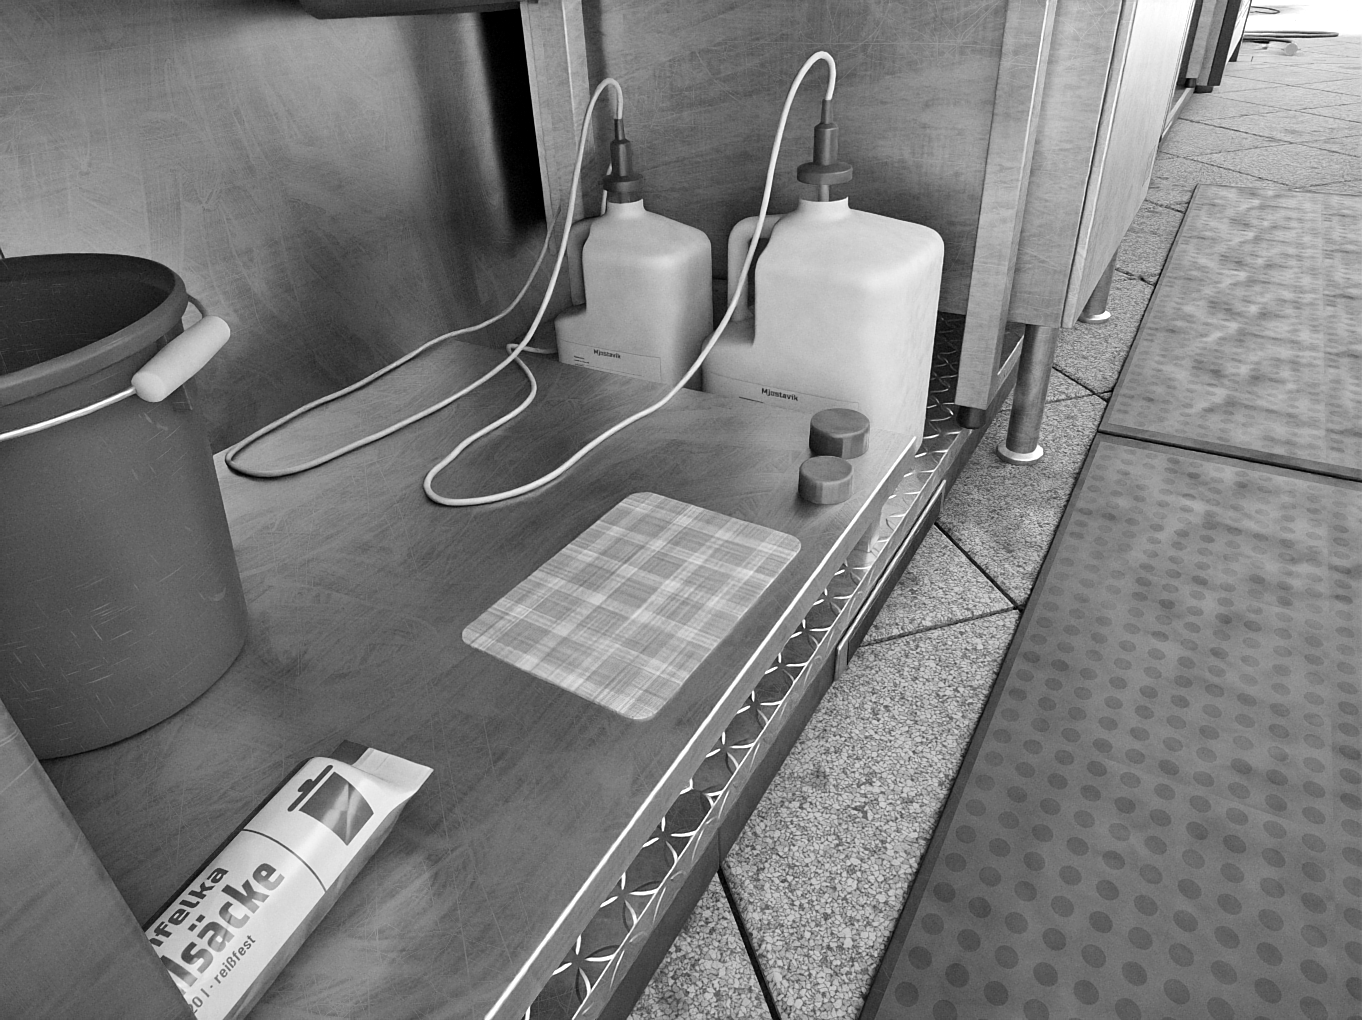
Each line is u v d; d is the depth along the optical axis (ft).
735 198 3.912
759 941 2.147
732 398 3.109
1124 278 5.855
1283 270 5.783
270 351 3.464
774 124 3.667
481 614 2.165
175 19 2.875
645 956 2.004
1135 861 2.260
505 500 2.610
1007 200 3.169
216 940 1.285
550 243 4.535
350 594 2.264
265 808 1.462
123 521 1.674
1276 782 2.444
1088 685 2.777
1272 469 3.782
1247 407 4.249
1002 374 4.195
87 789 1.770
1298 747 2.541
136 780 1.784
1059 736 2.611
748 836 2.394
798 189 3.751
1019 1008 1.970
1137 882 2.211
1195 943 2.076
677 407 3.068
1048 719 2.667
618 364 3.630
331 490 2.698
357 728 1.878
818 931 2.161
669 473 2.700
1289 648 2.877
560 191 4.096
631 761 1.773
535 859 1.594
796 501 2.541
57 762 1.833
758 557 2.313
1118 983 2.006
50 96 2.628
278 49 3.200
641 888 1.981
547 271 4.796
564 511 2.547
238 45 3.070
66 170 2.710
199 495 1.858
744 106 3.693
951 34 3.192
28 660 1.679
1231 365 4.638
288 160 3.337
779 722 2.458
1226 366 4.631
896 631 3.064
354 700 1.947
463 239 4.207
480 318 4.435
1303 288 5.504
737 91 3.677
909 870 2.289
